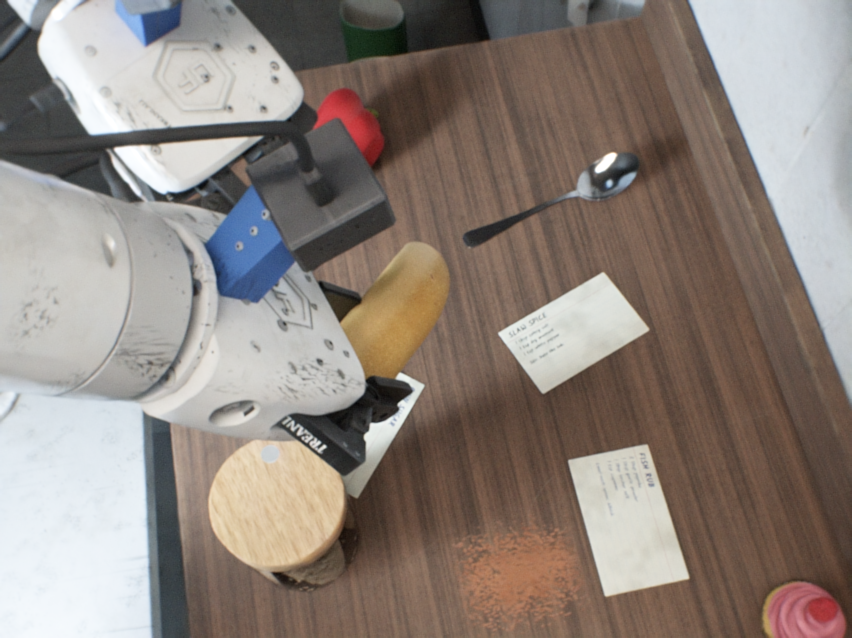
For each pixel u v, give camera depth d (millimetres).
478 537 777
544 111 949
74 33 416
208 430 359
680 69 915
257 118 454
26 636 916
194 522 783
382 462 803
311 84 963
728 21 841
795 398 801
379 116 947
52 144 247
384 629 748
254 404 359
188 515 785
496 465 801
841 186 704
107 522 961
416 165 923
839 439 737
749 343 845
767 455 804
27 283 254
